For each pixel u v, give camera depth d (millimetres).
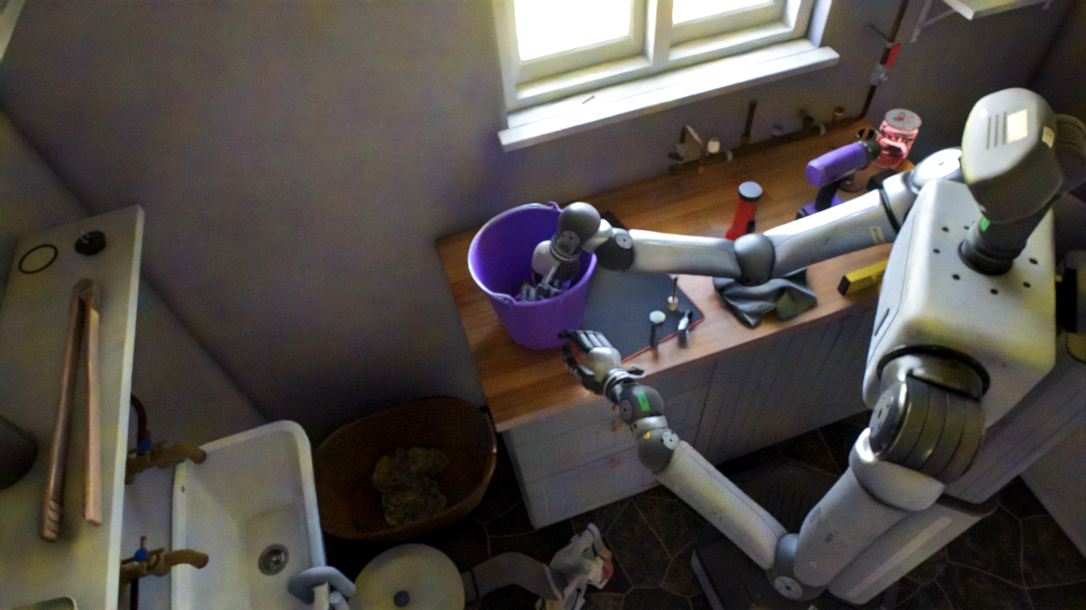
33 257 1000
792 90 1658
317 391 1976
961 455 737
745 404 1742
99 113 1150
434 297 1823
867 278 1434
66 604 666
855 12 1529
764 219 1614
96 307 910
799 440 2186
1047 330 769
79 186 1240
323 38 1182
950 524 1153
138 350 1326
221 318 1623
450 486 2167
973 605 1835
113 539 717
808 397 1855
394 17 1195
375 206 1515
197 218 1383
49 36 1030
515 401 1353
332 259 1595
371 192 1481
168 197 1323
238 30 1123
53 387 844
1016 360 761
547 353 1420
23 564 700
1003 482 1026
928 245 864
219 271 1510
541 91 1500
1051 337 765
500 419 1330
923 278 831
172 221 1368
